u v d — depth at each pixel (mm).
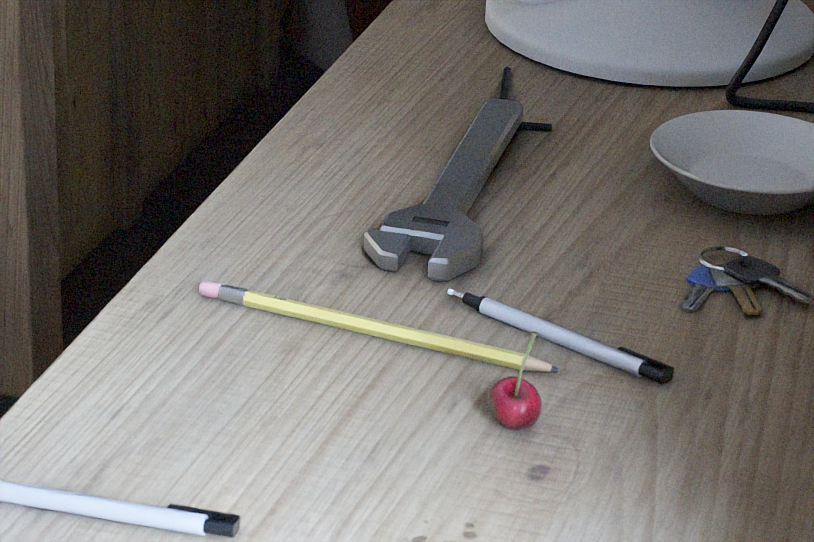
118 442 860
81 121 2940
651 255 1040
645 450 873
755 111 1152
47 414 878
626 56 1245
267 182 1099
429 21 1334
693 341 961
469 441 873
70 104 2893
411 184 1105
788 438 886
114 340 938
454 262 1000
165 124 3260
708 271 1022
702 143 1137
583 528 818
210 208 1067
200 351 932
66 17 2832
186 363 922
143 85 3144
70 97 2889
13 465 841
